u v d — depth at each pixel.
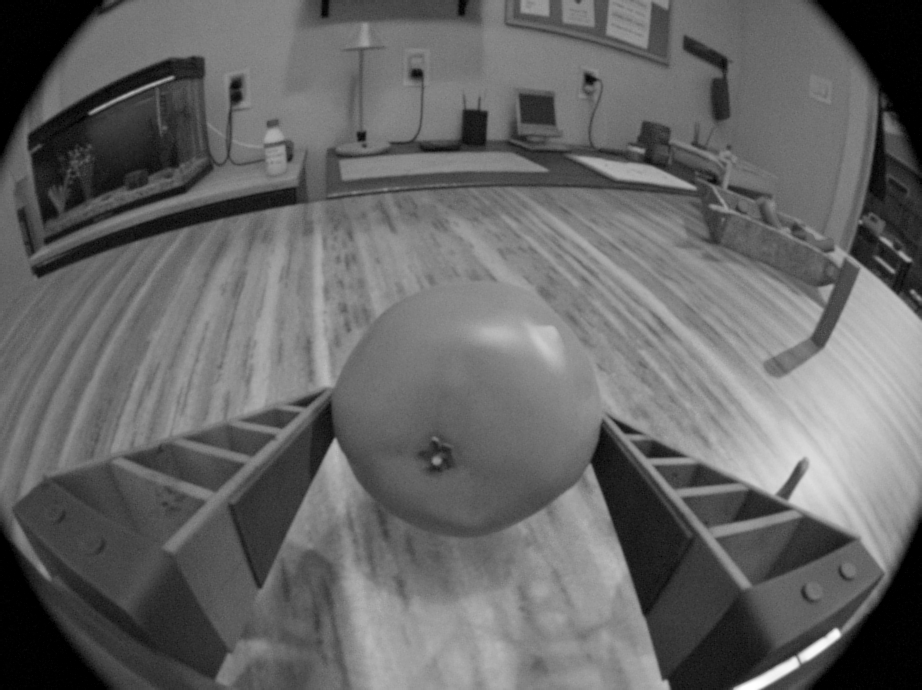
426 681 0.103
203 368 0.228
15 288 1.142
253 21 0.704
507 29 0.937
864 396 0.219
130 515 0.052
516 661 0.110
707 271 0.386
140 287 0.316
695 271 0.382
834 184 0.918
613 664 0.105
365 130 1.036
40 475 0.129
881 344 0.296
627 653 0.108
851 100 0.640
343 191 0.638
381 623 0.121
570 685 0.100
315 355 0.246
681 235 0.474
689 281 0.360
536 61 1.028
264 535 0.060
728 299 0.337
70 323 0.262
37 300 0.302
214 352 0.242
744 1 0.888
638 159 1.101
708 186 0.569
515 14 0.898
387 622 0.122
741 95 1.226
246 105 0.858
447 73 0.992
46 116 0.494
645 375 0.242
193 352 0.241
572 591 0.134
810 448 0.183
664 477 0.076
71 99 0.538
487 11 0.884
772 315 0.320
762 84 1.078
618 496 0.082
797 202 1.144
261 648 0.103
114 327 0.260
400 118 1.044
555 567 0.143
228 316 0.277
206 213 0.681
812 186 1.037
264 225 0.434
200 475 0.063
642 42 1.023
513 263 0.360
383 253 0.367
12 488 0.108
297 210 0.475
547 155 0.996
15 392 0.174
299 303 0.294
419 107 1.039
